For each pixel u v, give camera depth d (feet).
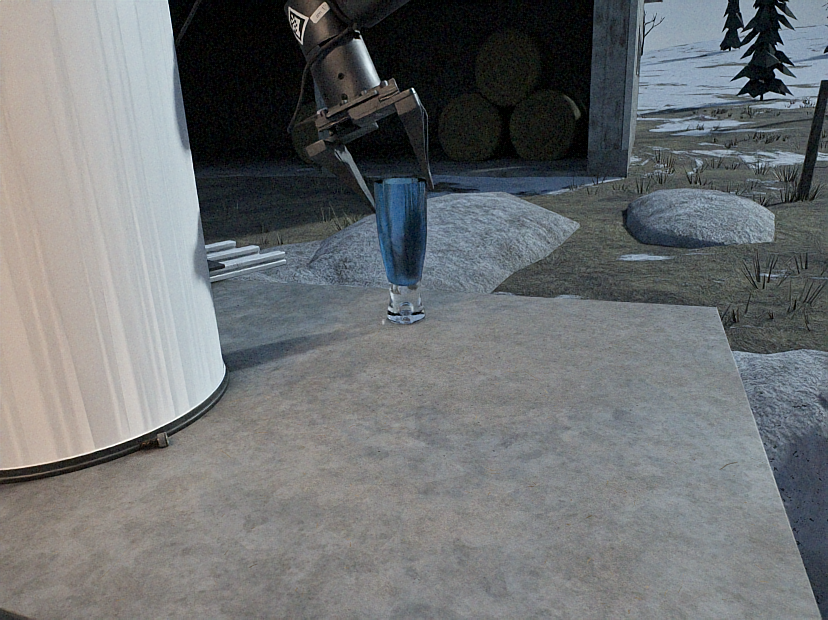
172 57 1.475
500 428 1.453
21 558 1.094
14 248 1.210
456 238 15.426
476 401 1.592
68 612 0.967
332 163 1.919
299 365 1.874
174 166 1.460
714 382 1.632
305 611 0.947
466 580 0.993
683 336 1.954
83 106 1.229
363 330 2.146
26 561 1.085
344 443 1.421
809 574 3.852
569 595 0.953
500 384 1.681
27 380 1.284
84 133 1.238
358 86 1.845
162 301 1.441
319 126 1.825
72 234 1.258
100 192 1.281
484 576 1.000
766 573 0.977
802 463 4.209
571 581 0.980
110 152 1.285
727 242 15.877
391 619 0.924
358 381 1.743
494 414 1.520
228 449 1.419
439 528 1.119
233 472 1.327
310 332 2.152
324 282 13.230
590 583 0.974
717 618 0.898
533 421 1.478
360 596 0.971
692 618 0.900
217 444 1.443
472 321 2.183
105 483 1.309
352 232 16.714
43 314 1.263
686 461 1.287
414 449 1.382
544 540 1.075
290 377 1.792
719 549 1.034
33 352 1.274
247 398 1.671
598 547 1.052
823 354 5.086
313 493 1.240
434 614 0.929
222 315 2.383
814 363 4.950
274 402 1.640
